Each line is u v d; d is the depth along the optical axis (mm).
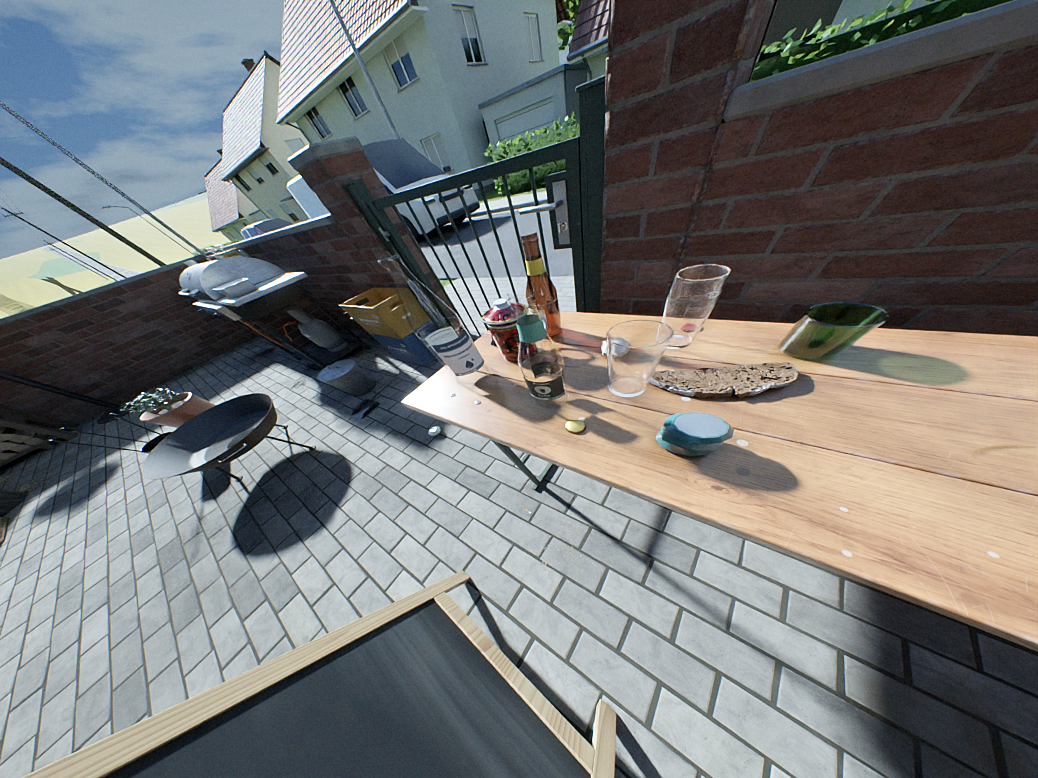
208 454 1378
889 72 396
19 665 1008
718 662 620
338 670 433
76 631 1052
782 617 648
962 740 487
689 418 278
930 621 591
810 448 279
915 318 636
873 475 249
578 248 887
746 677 595
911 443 260
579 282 1004
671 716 581
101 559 1299
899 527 218
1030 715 489
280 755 317
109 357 2671
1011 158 414
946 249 523
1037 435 242
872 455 261
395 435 1456
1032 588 181
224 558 1140
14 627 1133
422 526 1034
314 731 351
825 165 499
